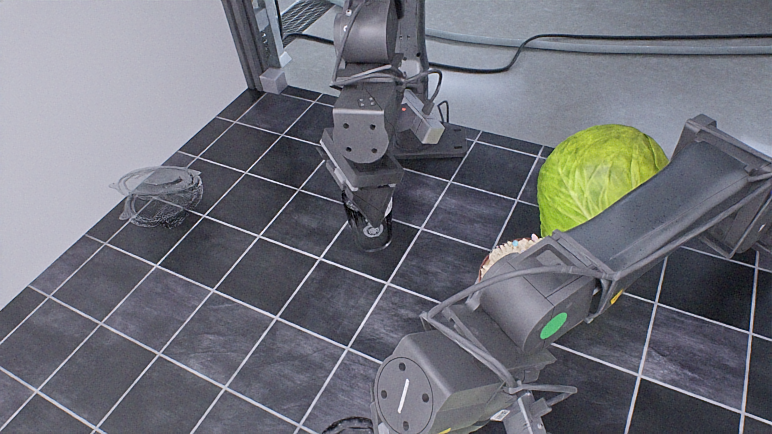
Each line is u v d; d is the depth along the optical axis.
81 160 0.856
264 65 1.126
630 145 0.673
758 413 0.612
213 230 0.881
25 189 0.787
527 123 2.318
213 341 0.739
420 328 0.726
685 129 0.479
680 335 0.687
